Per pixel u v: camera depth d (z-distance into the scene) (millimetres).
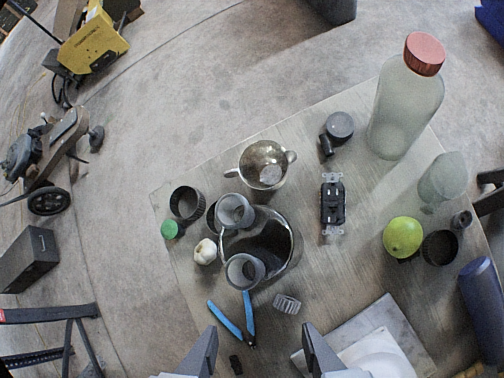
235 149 553
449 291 400
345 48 1444
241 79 1539
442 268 414
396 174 473
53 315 1061
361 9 1490
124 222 1506
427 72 247
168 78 1675
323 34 1498
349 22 1482
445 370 358
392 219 458
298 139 529
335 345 415
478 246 403
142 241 1451
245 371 449
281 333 454
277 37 1561
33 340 1521
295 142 529
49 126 1424
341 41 1461
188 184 560
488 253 393
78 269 1524
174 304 1329
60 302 1513
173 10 1871
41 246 1455
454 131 1202
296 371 430
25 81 2419
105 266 1476
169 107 1612
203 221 534
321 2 1378
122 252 1467
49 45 2447
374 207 470
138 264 1426
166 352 1275
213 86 1572
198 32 1724
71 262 1552
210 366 124
